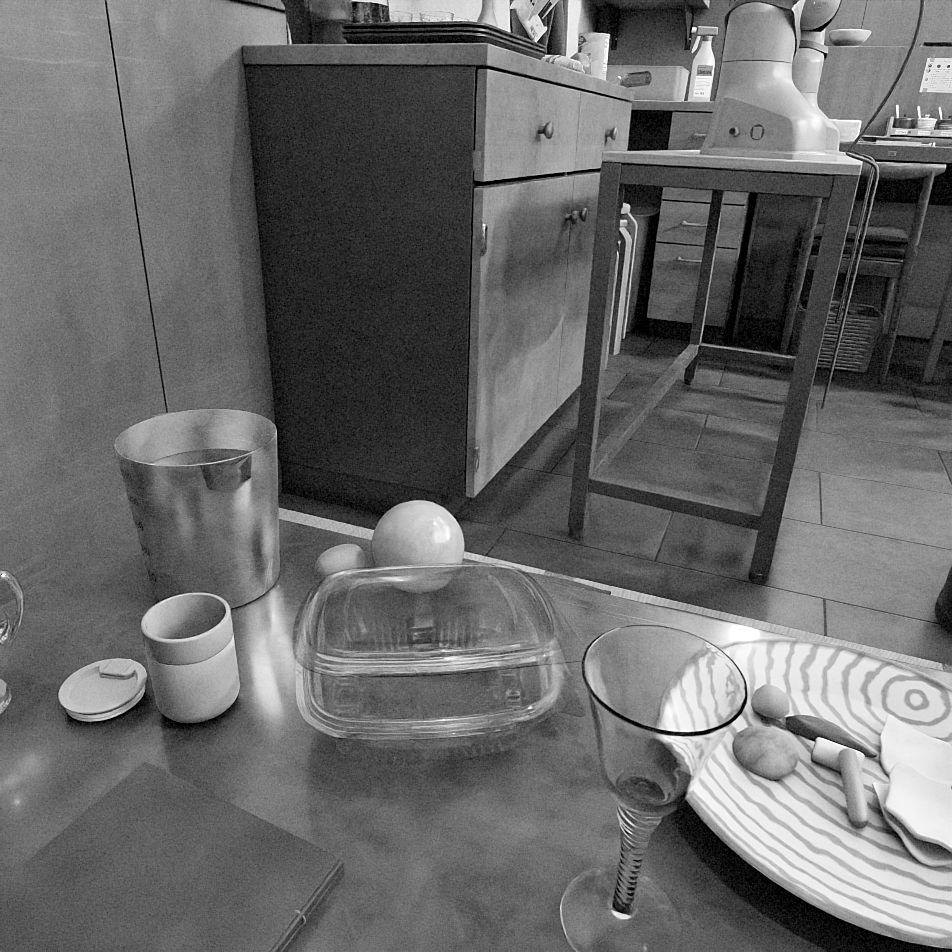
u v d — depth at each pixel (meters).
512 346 1.484
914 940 0.377
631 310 2.999
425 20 1.812
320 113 1.251
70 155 1.000
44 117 0.955
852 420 2.169
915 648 1.190
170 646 0.496
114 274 1.103
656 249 2.810
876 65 2.695
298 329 1.436
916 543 1.506
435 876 0.432
